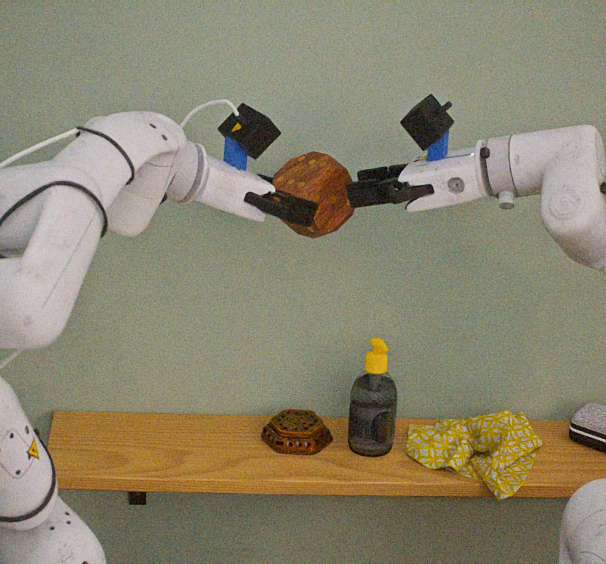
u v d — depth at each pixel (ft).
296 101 6.950
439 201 6.366
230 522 7.763
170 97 6.917
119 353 7.382
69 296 4.962
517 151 6.266
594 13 6.851
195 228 7.159
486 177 6.389
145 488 6.971
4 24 6.755
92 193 5.083
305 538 7.817
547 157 6.213
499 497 6.957
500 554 7.907
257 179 6.424
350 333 7.395
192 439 7.285
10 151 6.979
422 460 7.170
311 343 7.406
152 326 7.337
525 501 7.793
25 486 5.115
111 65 6.849
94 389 7.449
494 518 7.822
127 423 7.392
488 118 7.018
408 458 7.216
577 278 7.338
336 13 6.804
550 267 7.310
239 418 7.489
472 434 7.304
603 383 7.557
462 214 7.189
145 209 5.946
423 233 7.217
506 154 6.280
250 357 7.420
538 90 6.977
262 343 7.395
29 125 6.936
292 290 7.297
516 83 6.960
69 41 6.799
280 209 6.343
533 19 6.850
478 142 6.380
